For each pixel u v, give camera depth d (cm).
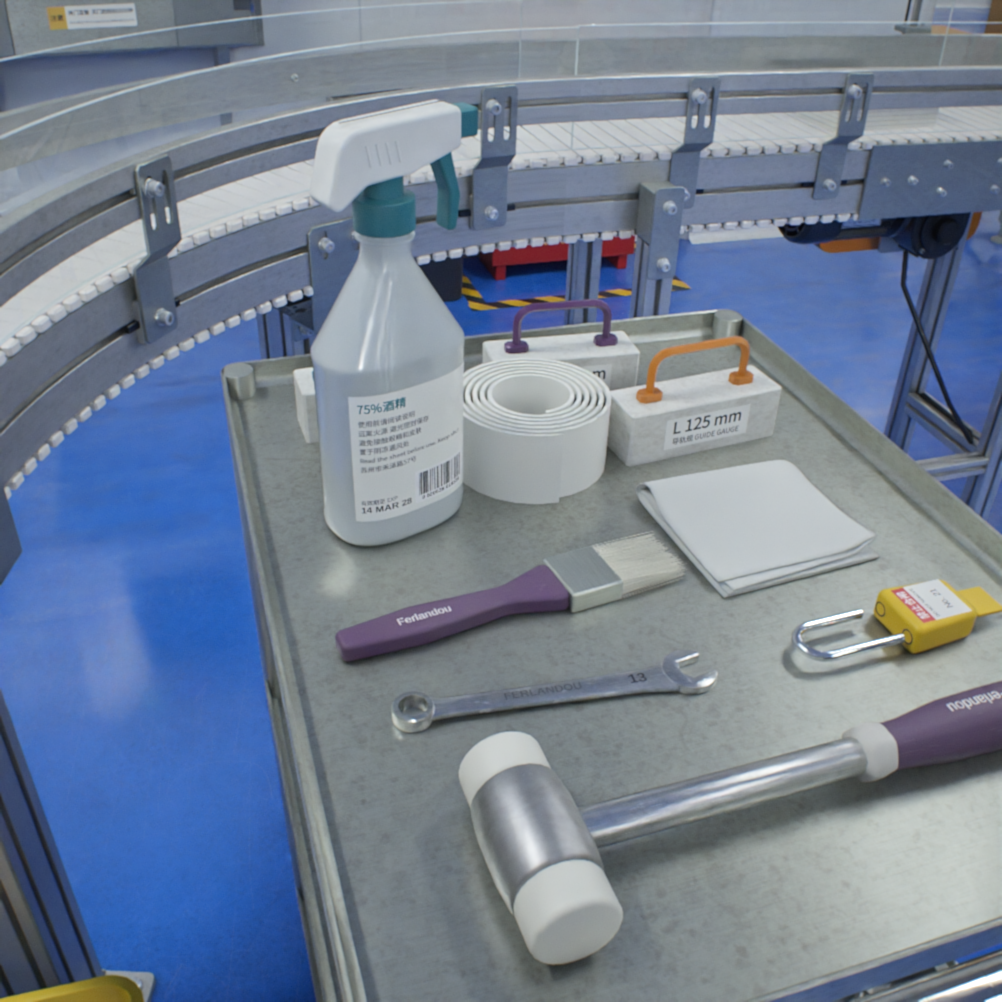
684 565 63.6
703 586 61.9
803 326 292.7
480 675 55.1
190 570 193.4
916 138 140.2
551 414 68.2
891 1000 29.9
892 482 72.1
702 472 69.8
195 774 153.0
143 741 158.0
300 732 51.2
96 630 178.8
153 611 183.4
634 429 71.2
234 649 175.9
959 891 44.5
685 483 68.2
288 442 74.4
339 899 43.5
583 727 52.2
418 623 56.5
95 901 134.4
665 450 73.5
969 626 57.8
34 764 153.4
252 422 76.7
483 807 43.6
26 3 233.1
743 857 45.8
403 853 45.6
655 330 90.3
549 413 68.5
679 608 60.2
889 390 261.6
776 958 41.7
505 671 55.4
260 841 143.4
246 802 149.0
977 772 50.2
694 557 64.1
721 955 41.8
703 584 62.1
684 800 44.9
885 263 336.8
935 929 42.9
